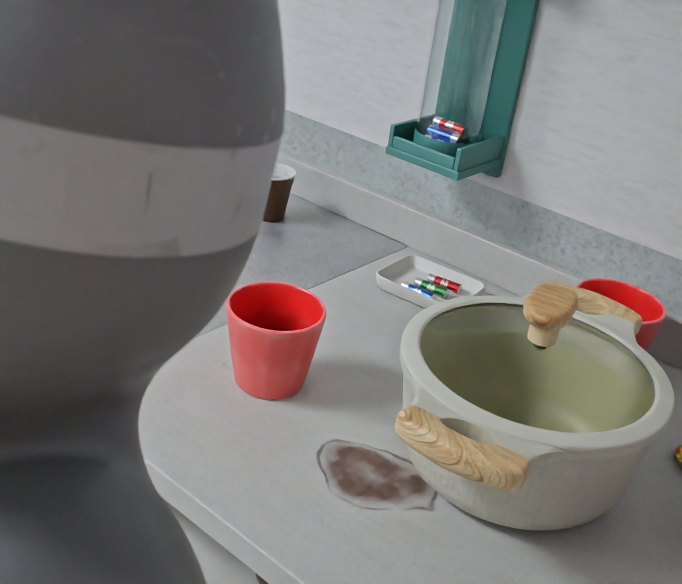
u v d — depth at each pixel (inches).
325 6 50.85
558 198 44.55
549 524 29.43
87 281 9.20
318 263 47.61
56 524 12.13
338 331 41.31
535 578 28.57
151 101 8.64
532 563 29.16
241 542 28.80
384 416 35.63
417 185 50.30
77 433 13.73
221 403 35.05
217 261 10.28
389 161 51.14
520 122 44.69
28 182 8.59
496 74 44.26
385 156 51.23
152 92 8.61
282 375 34.75
